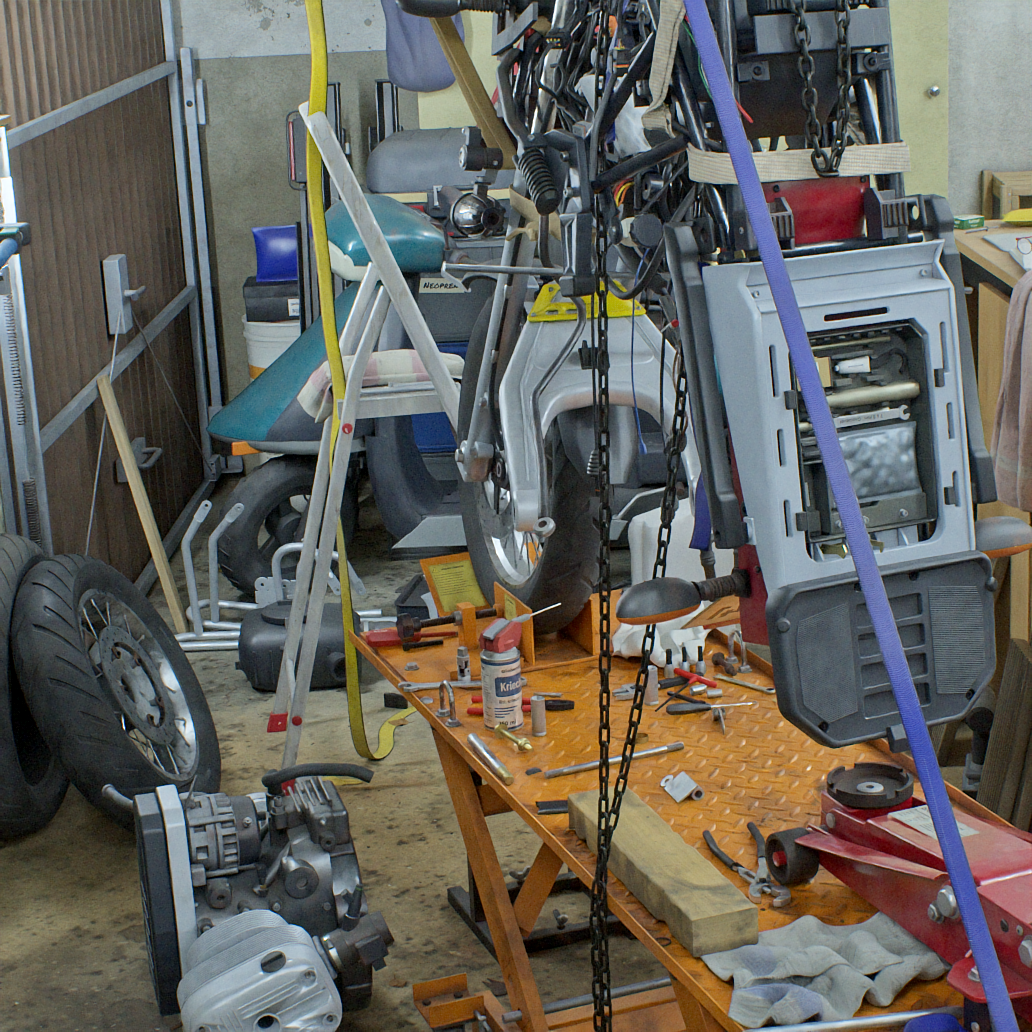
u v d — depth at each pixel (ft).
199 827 12.057
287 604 18.141
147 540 21.191
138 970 13.523
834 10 8.514
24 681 14.473
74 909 14.379
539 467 11.307
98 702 14.419
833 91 8.815
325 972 11.456
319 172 15.102
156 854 11.919
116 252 20.173
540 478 11.255
